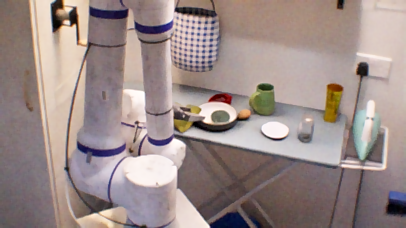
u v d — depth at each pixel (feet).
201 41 7.675
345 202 8.738
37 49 6.854
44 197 7.997
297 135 7.505
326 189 8.726
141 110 6.321
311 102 8.099
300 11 7.509
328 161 7.037
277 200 9.098
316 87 7.965
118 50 5.535
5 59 7.040
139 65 8.648
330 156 7.128
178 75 8.532
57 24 7.096
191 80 8.507
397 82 7.565
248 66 8.123
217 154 8.441
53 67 7.317
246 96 8.317
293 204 9.045
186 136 7.439
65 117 7.900
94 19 5.399
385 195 8.465
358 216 8.792
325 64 7.761
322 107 8.084
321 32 7.560
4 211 8.482
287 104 8.168
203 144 8.374
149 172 5.755
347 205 8.753
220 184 8.188
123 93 6.349
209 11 7.843
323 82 7.897
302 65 7.870
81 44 7.194
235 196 9.307
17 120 7.474
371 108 7.285
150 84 5.695
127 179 5.694
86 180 5.940
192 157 9.182
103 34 5.419
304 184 8.800
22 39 6.780
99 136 5.803
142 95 6.382
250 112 7.949
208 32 7.656
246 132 7.524
